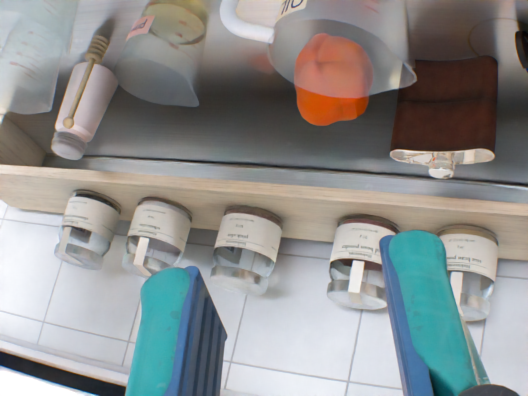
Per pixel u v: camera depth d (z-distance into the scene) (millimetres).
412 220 671
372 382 721
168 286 132
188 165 904
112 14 610
